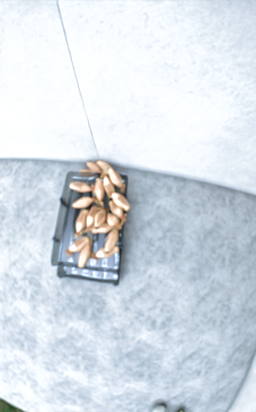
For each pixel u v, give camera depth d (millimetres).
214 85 203
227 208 580
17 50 149
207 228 557
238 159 400
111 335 449
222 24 87
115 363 414
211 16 81
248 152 352
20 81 228
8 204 580
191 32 119
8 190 598
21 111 330
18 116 350
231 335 430
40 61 188
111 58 193
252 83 162
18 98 280
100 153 539
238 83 177
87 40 155
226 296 482
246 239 543
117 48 171
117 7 96
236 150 364
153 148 460
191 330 450
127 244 541
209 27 100
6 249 526
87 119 369
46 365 394
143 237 548
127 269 517
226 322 450
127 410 327
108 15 110
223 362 392
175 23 111
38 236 544
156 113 317
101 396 356
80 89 269
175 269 516
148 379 388
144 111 318
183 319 464
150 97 274
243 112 236
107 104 311
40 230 551
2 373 345
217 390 339
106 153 533
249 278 497
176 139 395
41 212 571
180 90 240
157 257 528
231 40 106
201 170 526
